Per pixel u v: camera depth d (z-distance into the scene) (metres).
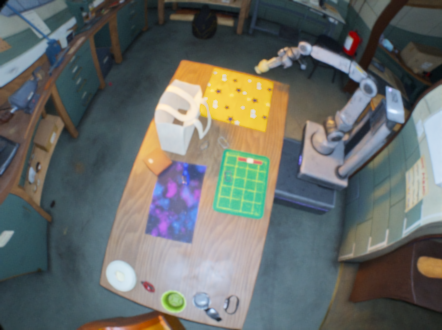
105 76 2.263
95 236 1.680
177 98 1.203
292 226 1.857
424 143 0.835
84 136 2.001
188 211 1.073
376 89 0.895
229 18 2.717
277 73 2.465
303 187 1.717
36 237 1.222
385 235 1.197
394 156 1.312
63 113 1.630
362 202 1.672
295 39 2.596
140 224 1.031
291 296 1.636
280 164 1.770
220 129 1.247
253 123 1.276
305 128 1.481
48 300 1.281
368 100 0.976
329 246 1.810
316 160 1.371
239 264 1.004
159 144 1.187
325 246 1.809
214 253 1.014
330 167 1.363
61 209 1.715
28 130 1.016
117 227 1.014
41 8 1.175
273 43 2.677
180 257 0.994
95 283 1.518
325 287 1.670
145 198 1.079
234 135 1.240
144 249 0.991
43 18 1.196
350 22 2.106
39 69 1.003
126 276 0.881
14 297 1.268
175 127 0.995
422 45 1.786
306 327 1.512
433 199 0.685
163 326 0.871
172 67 2.380
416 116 0.939
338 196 1.985
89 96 1.995
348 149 1.364
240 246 1.035
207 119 1.264
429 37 1.851
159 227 1.033
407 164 1.104
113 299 1.491
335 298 1.625
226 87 1.356
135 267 0.954
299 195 1.691
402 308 1.502
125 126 2.072
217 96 1.325
